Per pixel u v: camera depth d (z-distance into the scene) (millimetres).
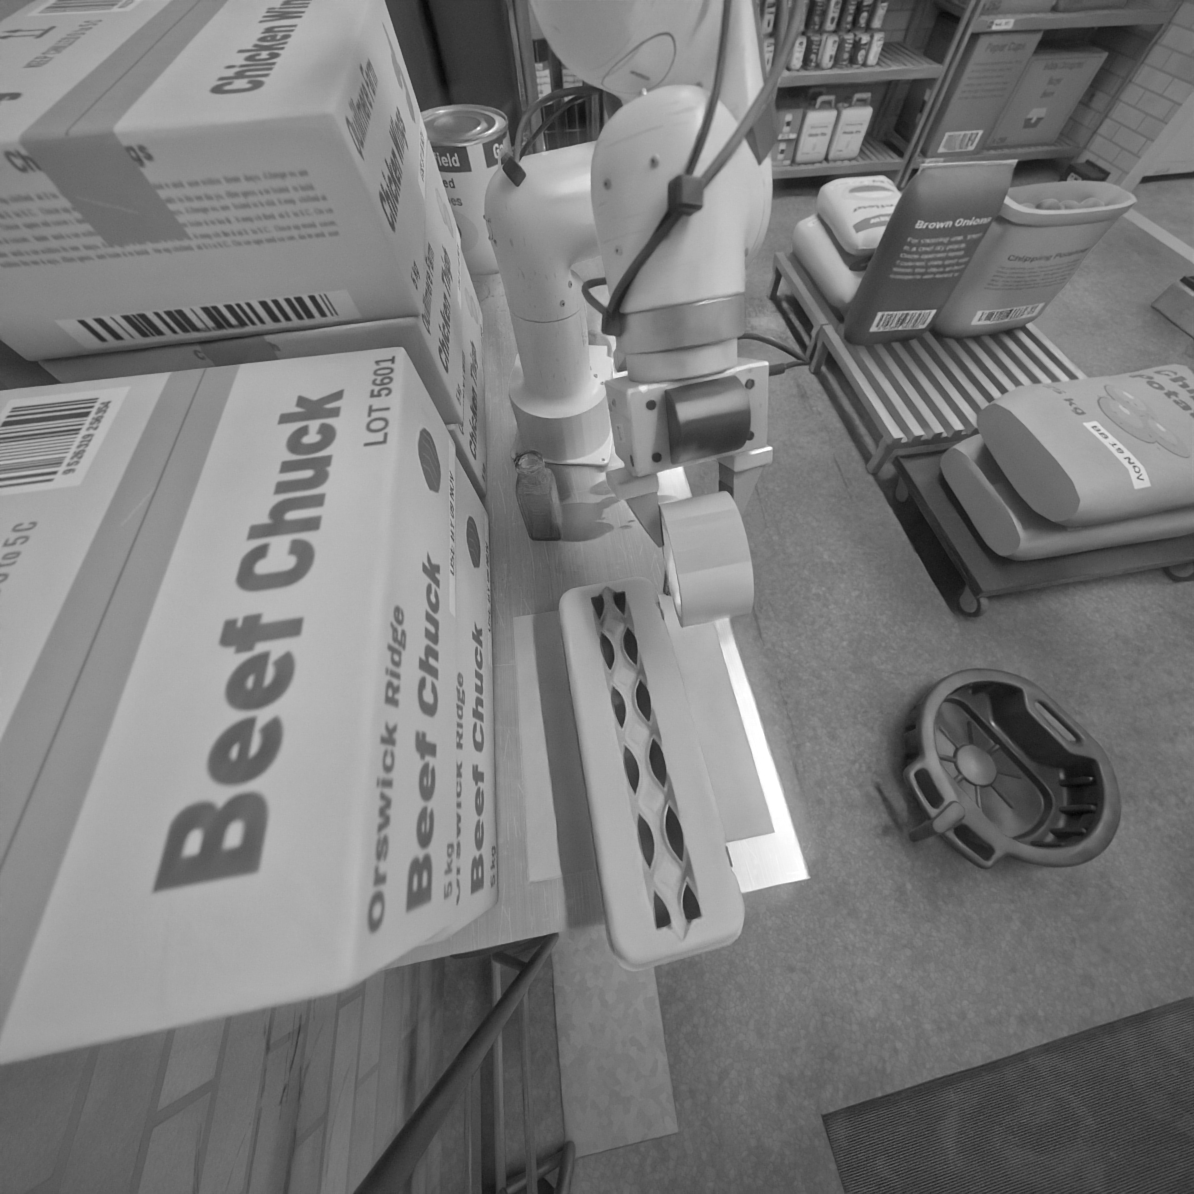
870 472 1755
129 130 250
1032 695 1180
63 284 300
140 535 261
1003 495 1317
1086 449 1124
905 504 1643
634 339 248
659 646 385
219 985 163
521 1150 894
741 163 217
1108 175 2841
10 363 381
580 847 373
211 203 280
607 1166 884
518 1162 887
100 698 215
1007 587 1324
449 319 472
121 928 172
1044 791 1196
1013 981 1021
